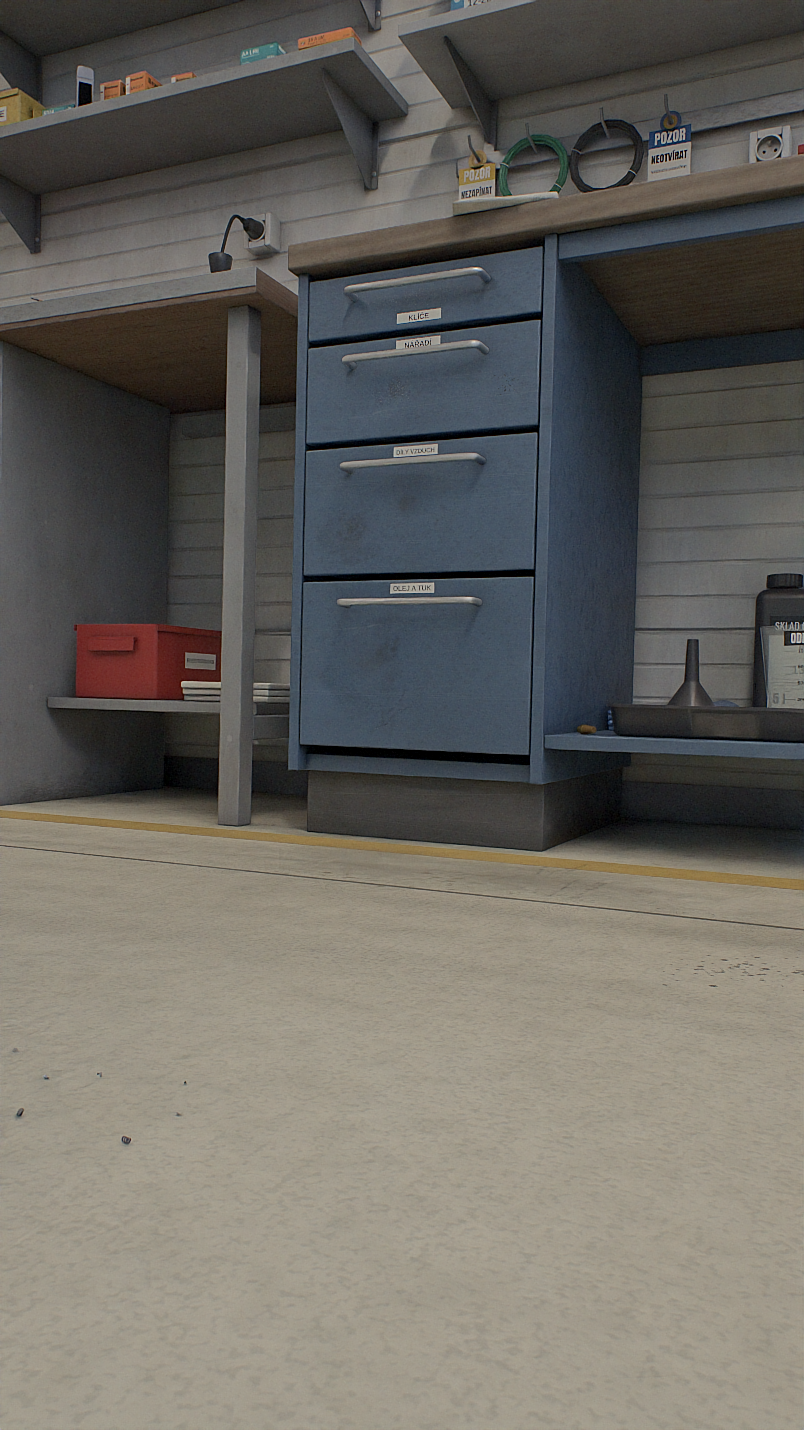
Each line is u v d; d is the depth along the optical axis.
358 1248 0.430
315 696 1.657
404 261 1.606
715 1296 0.403
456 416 1.557
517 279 1.517
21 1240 0.431
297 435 1.667
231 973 0.843
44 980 0.811
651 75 2.010
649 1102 0.594
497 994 0.802
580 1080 0.625
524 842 1.569
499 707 1.534
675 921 1.086
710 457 1.973
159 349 1.985
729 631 1.967
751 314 1.791
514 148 2.072
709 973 0.881
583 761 1.705
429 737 1.579
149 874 1.286
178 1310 0.385
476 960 0.904
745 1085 0.625
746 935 1.029
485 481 1.539
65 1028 0.698
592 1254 0.430
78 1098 0.580
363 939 0.971
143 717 2.349
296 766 1.673
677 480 1.996
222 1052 0.658
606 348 1.751
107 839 1.577
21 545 2.012
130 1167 0.498
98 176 2.508
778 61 1.925
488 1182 0.491
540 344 1.507
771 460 1.928
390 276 1.598
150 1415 0.329
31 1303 0.387
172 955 0.896
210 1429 0.324
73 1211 0.455
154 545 2.365
